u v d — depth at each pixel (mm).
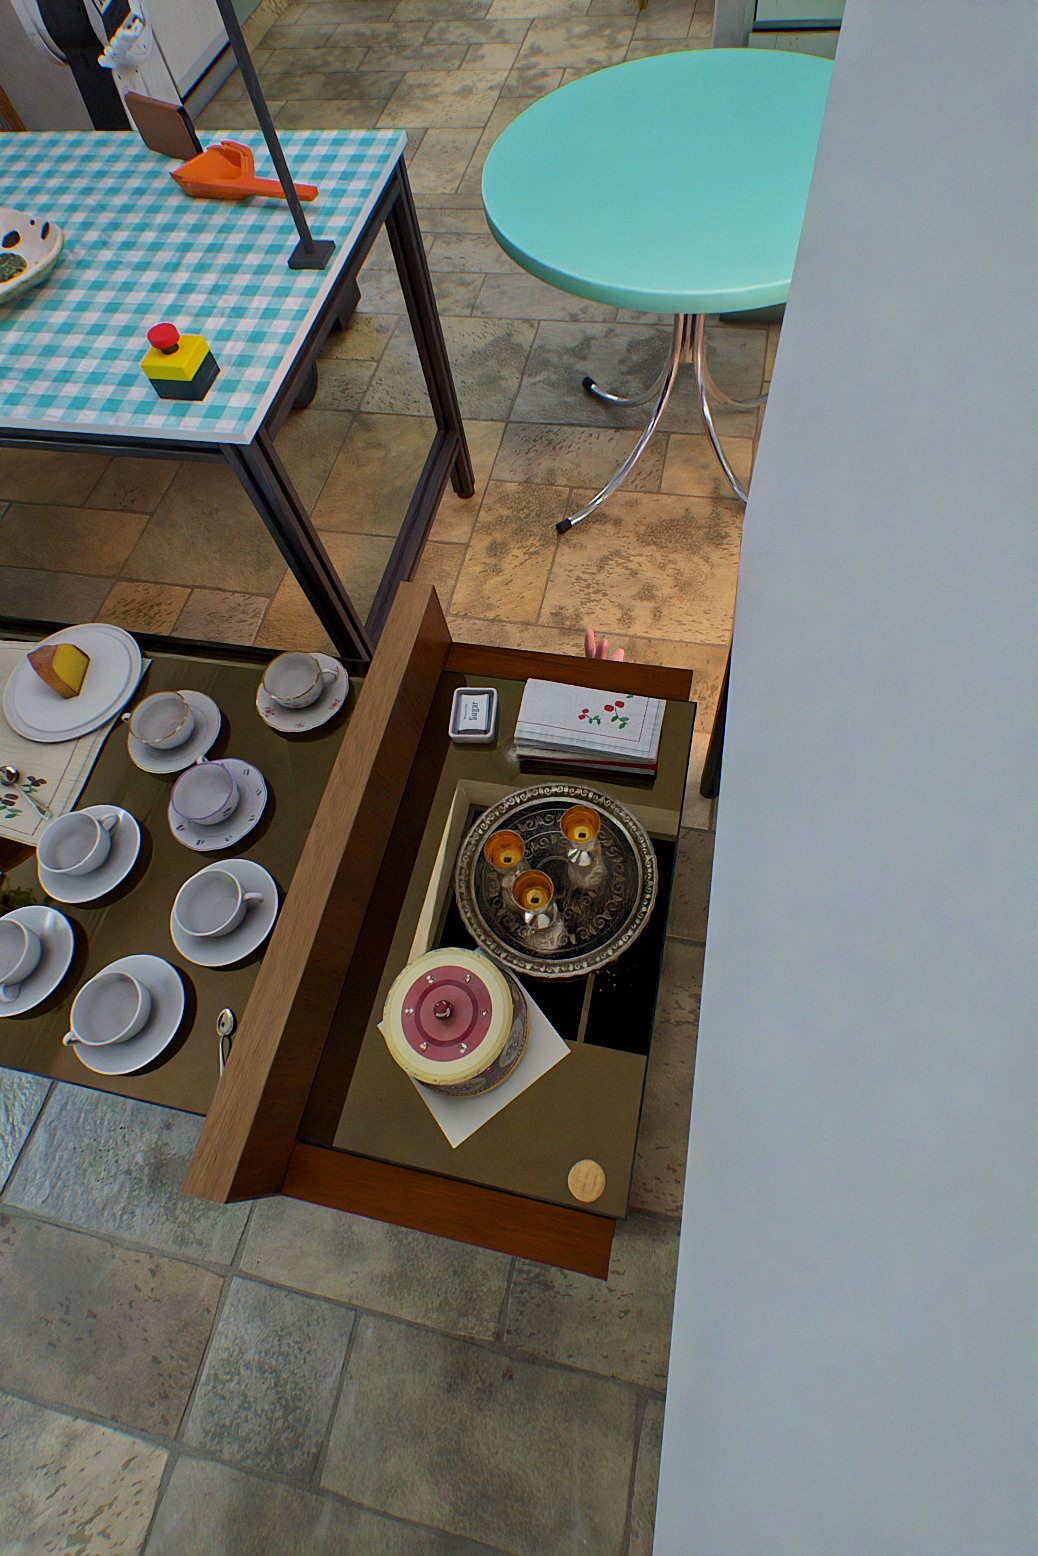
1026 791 122
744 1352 296
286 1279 1271
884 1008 179
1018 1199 109
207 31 3155
